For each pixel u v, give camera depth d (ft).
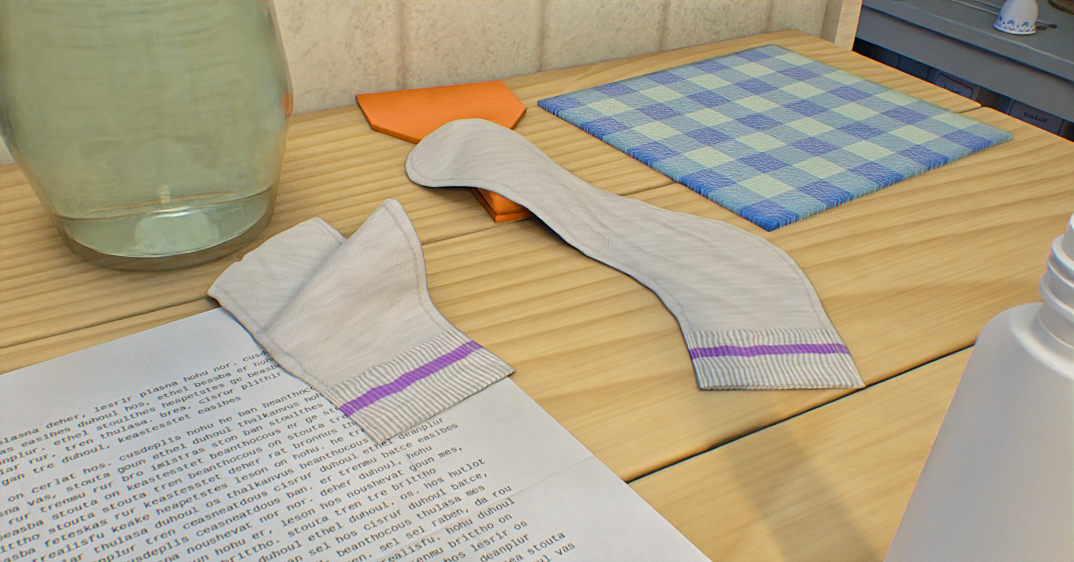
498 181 1.487
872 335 1.277
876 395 1.171
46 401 1.115
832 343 1.242
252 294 1.275
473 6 1.933
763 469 1.057
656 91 1.959
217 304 1.292
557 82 2.015
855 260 1.439
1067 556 0.629
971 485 0.681
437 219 1.506
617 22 2.123
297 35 1.784
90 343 1.212
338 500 0.998
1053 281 0.606
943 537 0.717
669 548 0.957
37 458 1.036
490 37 1.984
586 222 1.469
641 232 1.475
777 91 1.987
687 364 1.212
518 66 2.050
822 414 1.138
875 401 1.161
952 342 1.271
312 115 1.832
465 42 1.961
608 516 0.990
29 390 1.130
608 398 1.151
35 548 0.933
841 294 1.359
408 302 1.247
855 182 1.636
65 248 1.401
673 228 1.488
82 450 1.048
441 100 1.878
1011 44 5.562
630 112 1.863
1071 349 0.598
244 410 1.112
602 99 1.914
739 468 1.057
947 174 1.698
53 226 1.453
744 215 1.535
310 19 1.782
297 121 1.807
